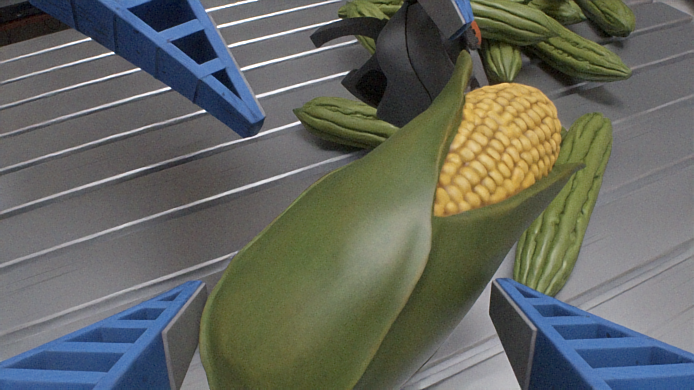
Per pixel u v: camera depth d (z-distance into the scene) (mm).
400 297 115
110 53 528
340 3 587
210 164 371
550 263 252
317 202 134
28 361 92
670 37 488
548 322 107
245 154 378
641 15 529
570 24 490
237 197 352
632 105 400
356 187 130
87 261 306
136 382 92
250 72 472
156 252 309
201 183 355
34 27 1850
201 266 300
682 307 257
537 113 150
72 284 293
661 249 287
